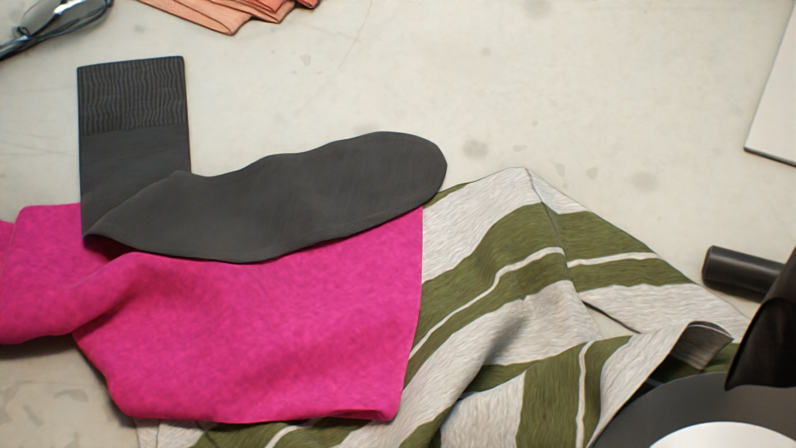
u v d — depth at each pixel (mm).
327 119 976
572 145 964
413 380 881
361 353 895
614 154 961
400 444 852
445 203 944
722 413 864
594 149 962
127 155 964
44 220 940
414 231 935
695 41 997
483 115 975
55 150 969
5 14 1016
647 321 907
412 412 861
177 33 1007
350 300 907
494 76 988
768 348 666
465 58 994
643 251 925
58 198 954
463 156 962
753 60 990
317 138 970
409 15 1010
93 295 896
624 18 1006
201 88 988
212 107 981
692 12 1007
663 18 1005
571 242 931
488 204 939
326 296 910
